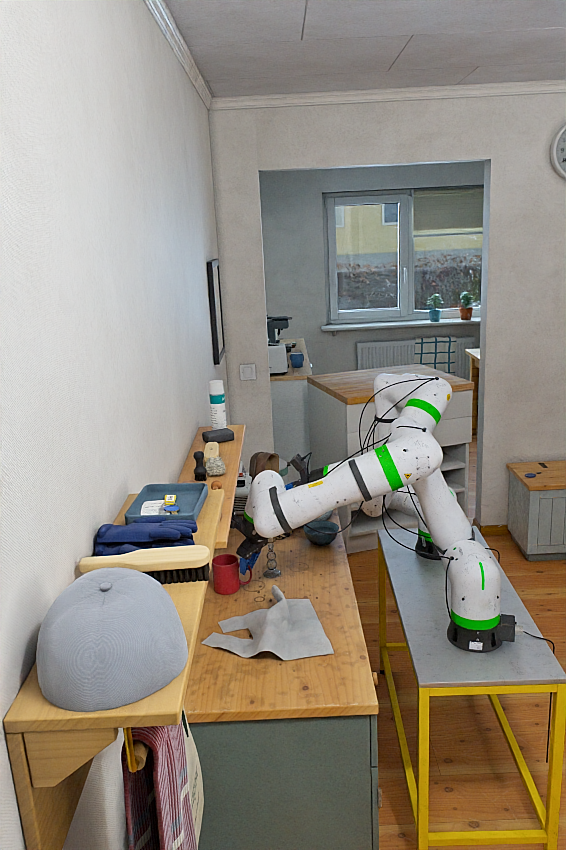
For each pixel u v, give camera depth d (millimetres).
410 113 3555
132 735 834
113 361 1326
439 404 2325
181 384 2181
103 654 766
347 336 6666
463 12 2274
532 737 2534
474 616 1944
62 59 1094
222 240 3713
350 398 3716
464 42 2661
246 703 1649
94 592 826
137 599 814
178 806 949
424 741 1891
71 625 787
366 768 1682
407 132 3579
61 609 810
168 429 1902
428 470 1838
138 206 1639
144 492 1351
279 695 1671
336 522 2629
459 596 1956
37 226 943
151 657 784
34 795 789
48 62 1024
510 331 3855
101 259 1274
